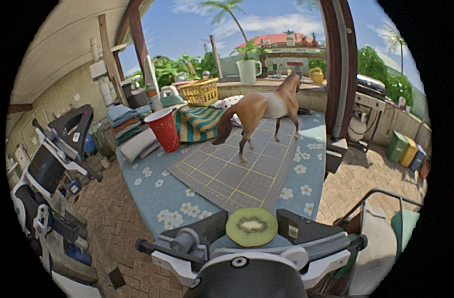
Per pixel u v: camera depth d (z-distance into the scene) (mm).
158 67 6787
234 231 114
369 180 675
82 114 119
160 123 276
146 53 1078
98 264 466
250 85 538
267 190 183
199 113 428
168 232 83
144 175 274
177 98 749
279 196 171
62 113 1159
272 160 234
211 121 361
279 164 221
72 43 486
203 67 9427
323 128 285
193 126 360
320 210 751
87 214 1010
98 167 1921
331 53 235
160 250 64
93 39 582
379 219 172
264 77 1499
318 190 156
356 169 870
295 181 185
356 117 1019
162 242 70
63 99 1135
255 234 106
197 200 198
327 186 896
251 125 196
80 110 115
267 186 189
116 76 1017
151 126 279
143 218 177
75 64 1010
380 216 182
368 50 1748
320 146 233
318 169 188
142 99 1549
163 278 530
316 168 191
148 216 179
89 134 1749
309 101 394
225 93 654
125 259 619
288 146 256
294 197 162
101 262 503
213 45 2083
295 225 83
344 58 199
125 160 353
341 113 298
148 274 541
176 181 242
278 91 198
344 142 337
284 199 165
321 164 194
